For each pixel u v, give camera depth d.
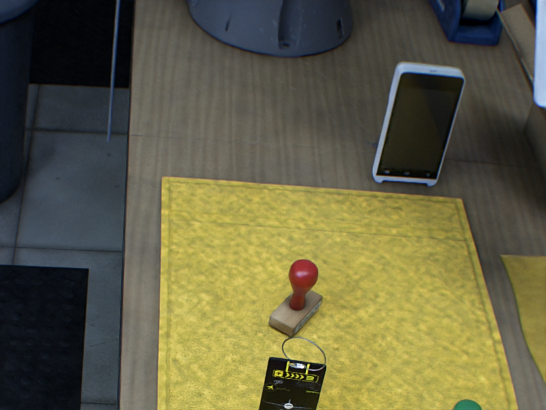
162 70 1.516
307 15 1.551
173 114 1.449
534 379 1.212
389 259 1.304
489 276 1.315
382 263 1.298
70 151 2.824
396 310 1.249
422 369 1.194
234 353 1.175
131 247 1.269
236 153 1.409
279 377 1.082
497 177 1.450
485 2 1.627
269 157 1.412
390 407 1.152
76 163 2.794
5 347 2.355
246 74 1.534
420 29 1.685
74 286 2.499
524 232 1.380
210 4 1.577
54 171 2.763
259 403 1.134
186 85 1.498
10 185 2.646
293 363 1.070
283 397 1.102
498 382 1.196
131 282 1.232
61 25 3.218
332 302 1.244
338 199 1.367
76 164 2.791
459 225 1.365
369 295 1.259
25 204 2.668
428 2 1.749
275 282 1.254
